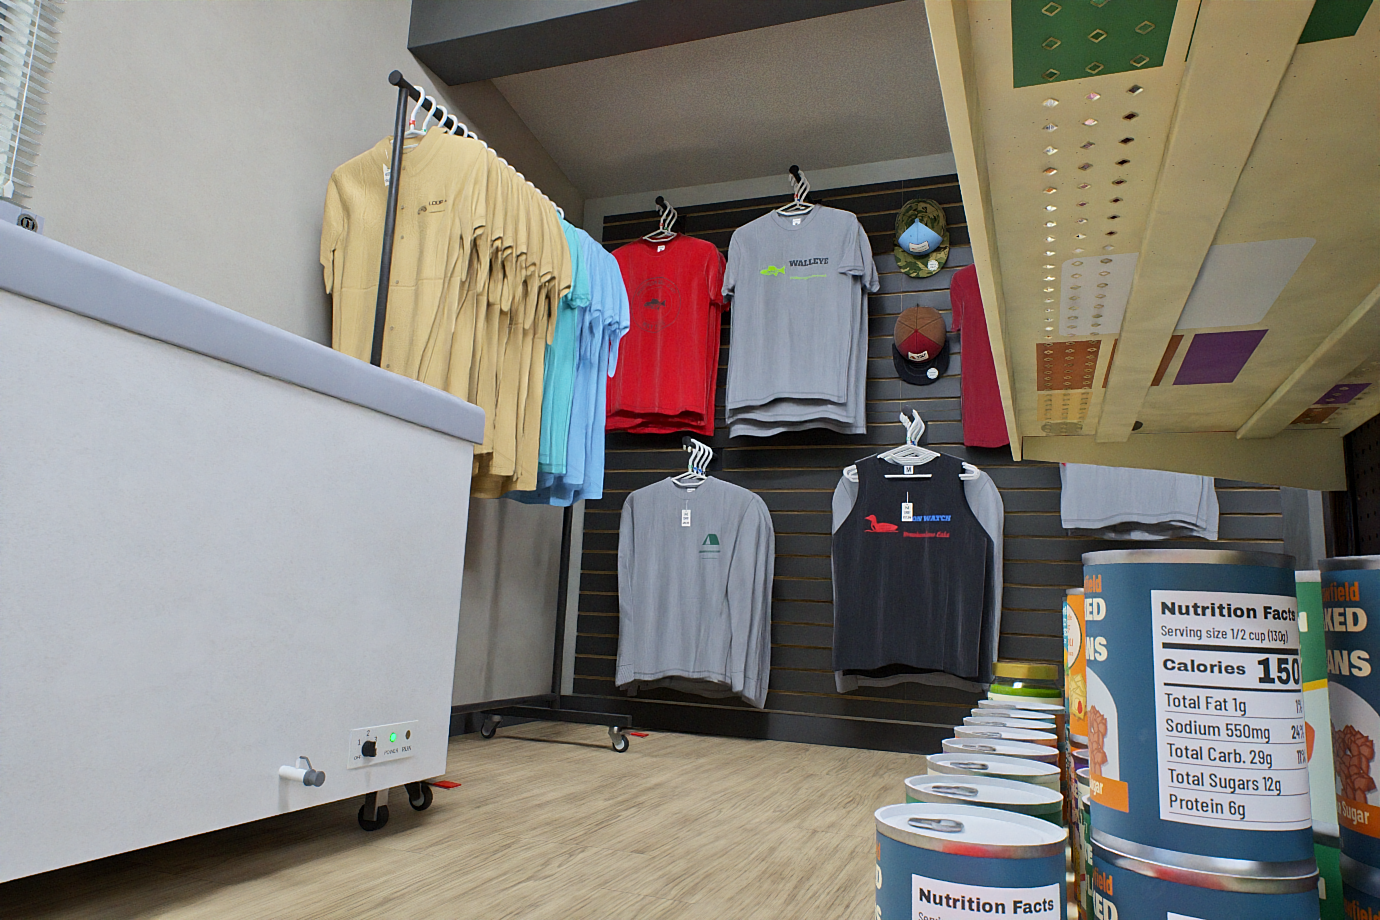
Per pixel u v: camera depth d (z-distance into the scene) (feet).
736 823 6.089
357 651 4.952
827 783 7.731
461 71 9.292
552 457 8.002
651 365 10.934
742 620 9.656
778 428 10.124
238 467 4.243
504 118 10.572
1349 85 1.466
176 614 3.931
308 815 5.780
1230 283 2.297
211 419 4.111
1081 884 1.740
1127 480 8.632
